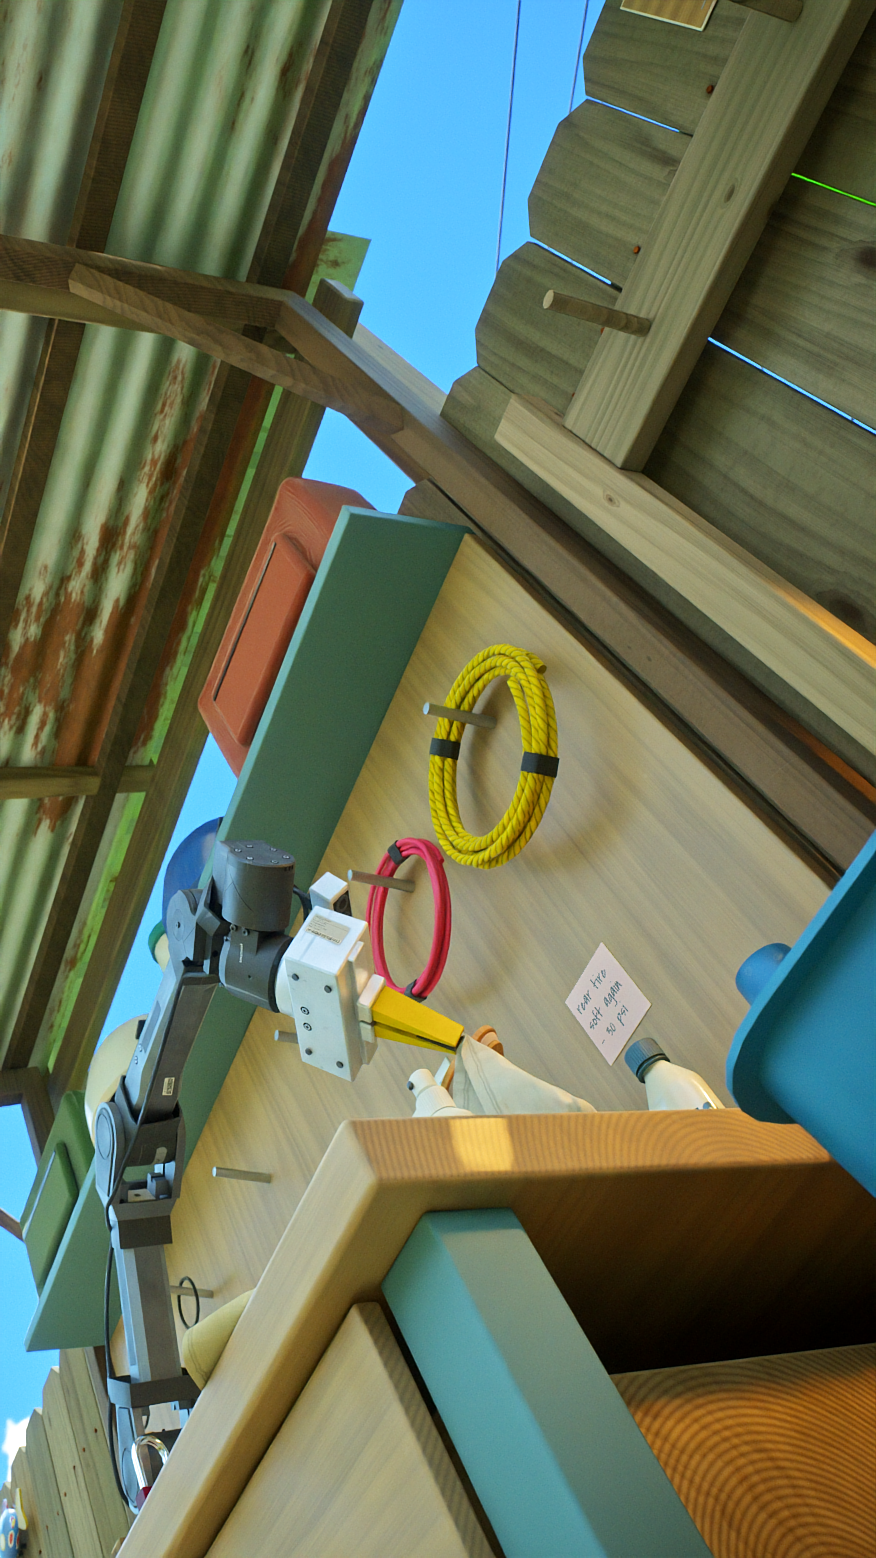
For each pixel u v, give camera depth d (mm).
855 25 993
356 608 1451
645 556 1135
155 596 2109
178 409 1955
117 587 2105
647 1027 1142
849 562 1020
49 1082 2707
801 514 1064
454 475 1413
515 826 1220
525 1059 1286
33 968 2557
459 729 1370
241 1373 719
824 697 961
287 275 1894
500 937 1332
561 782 1262
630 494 1157
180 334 1610
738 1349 834
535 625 1311
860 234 1028
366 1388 641
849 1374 719
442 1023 935
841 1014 451
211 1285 1877
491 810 1358
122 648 2184
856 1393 709
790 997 468
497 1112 867
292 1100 1697
